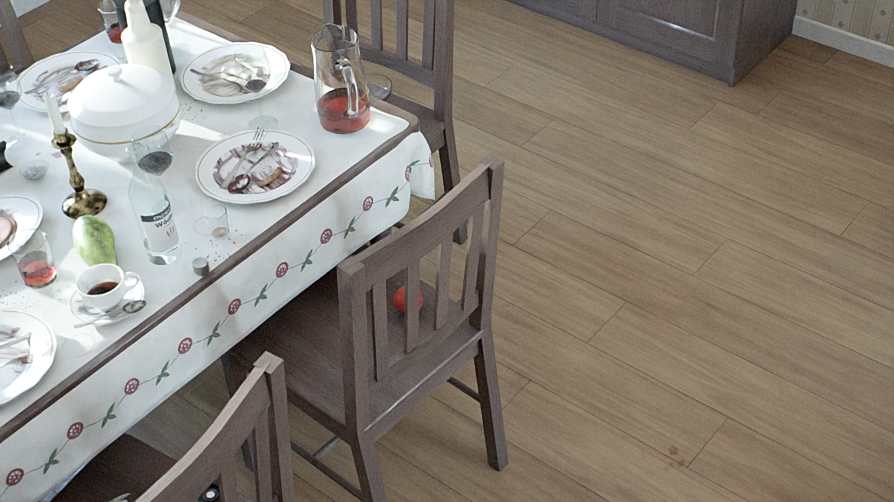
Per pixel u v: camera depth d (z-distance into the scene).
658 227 3.488
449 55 3.029
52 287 2.279
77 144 2.607
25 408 2.059
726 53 3.893
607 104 3.944
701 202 3.562
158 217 2.228
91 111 2.443
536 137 3.828
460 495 2.821
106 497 2.293
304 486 2.859
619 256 3.404
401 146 2.595
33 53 4.316
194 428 3.004
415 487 2.843
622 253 3.413
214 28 2.940
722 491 2.799
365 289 2.104
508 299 3.295
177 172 2.522
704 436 2.919
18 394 2.050
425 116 3.158
